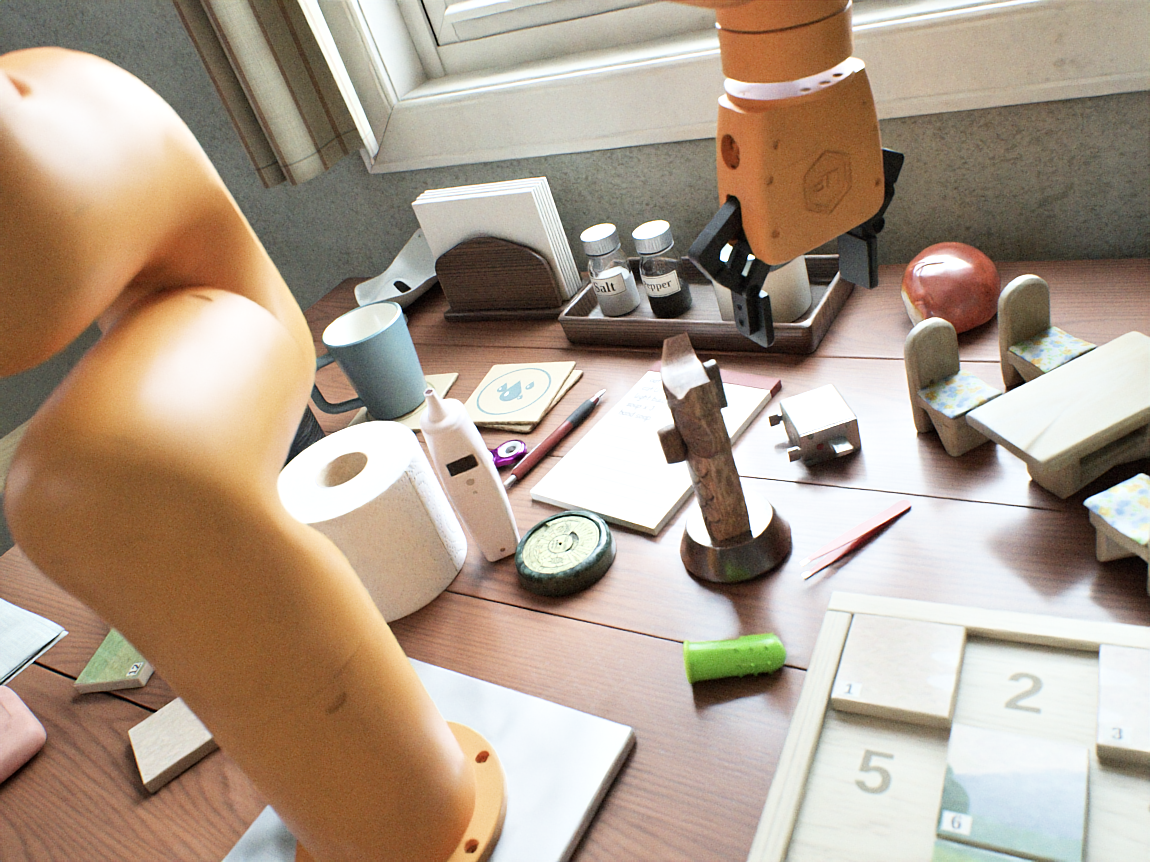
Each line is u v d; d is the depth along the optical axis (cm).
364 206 133.2
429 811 48.6
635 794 52.2
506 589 69.1
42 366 165.7
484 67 116.9
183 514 35.1
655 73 97.7
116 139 36.2
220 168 143.5
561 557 67.6
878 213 62.5
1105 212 85.8
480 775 53.8
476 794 52.9
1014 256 92.5
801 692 52.8
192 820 60.3
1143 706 45.9
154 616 37.5
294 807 45.4
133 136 37.4
